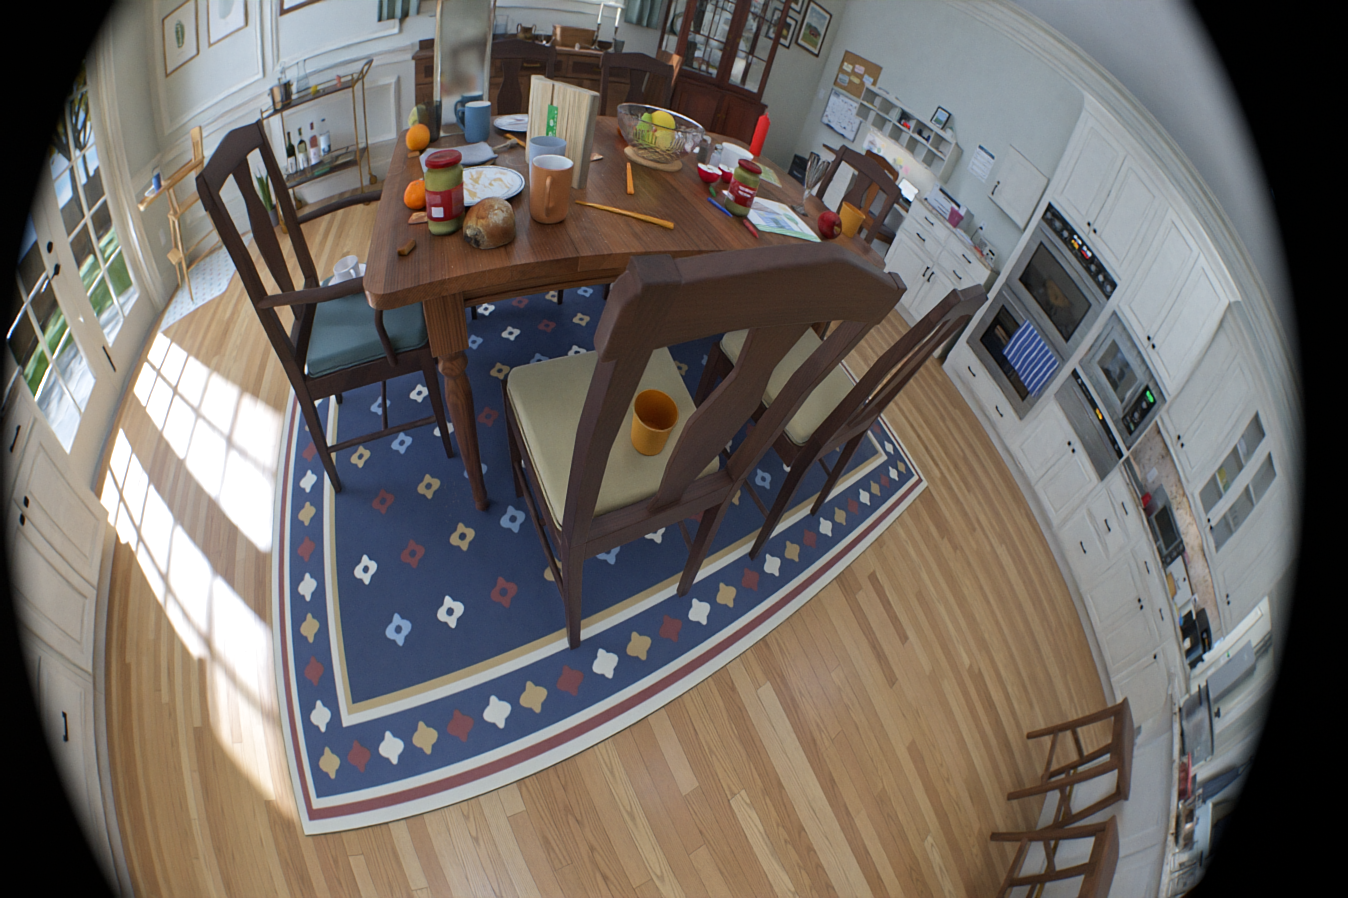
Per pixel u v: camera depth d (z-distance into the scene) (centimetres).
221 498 78.2
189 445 78.4
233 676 54.9
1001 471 217.8
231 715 48.6
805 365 55.7
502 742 79.8
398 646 83.5
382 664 79.3
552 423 78.5
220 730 43.7
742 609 116.6
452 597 95.9
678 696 97.8
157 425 71.0
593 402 35.2
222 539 72.2
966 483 191.4
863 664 114.4
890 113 275.3
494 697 85.4
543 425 77.6
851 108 312.4
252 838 33.1
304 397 72.3
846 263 29.6
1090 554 149.4
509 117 101.7
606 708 91.7
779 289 29.2
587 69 210.8
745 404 49.3
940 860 72.5
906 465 179.5
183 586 55.5
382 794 61.1
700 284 24.8
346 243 169.4
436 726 76.3
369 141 193.4
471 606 96.4
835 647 116.2
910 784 90.5
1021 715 109.1
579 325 169.6
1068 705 114.1
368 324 80.1
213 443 85.2
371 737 67.9
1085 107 80.2
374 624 83.9
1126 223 83.4
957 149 221.2
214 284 124.2
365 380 81.5
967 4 145.0
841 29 278.0
